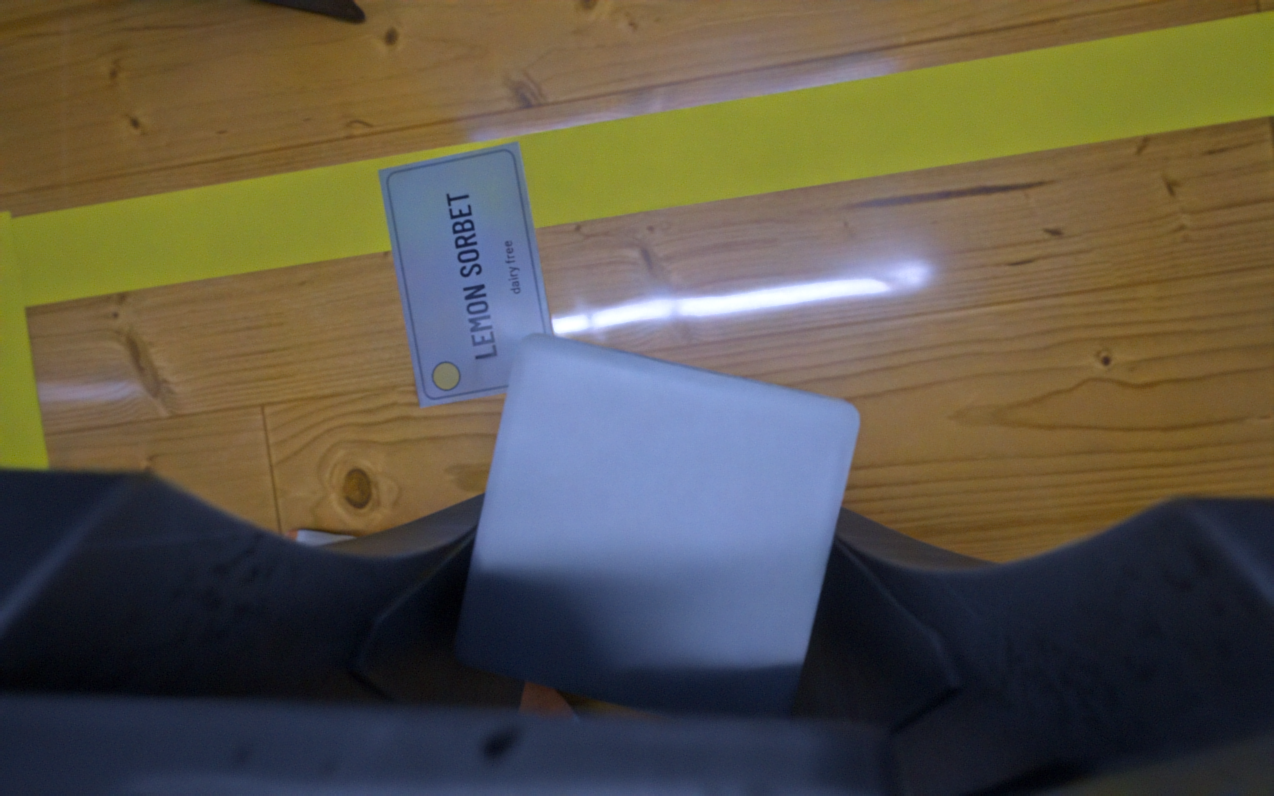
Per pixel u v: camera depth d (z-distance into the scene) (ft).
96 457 0.565
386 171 0.534
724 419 0.213
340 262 0.545
